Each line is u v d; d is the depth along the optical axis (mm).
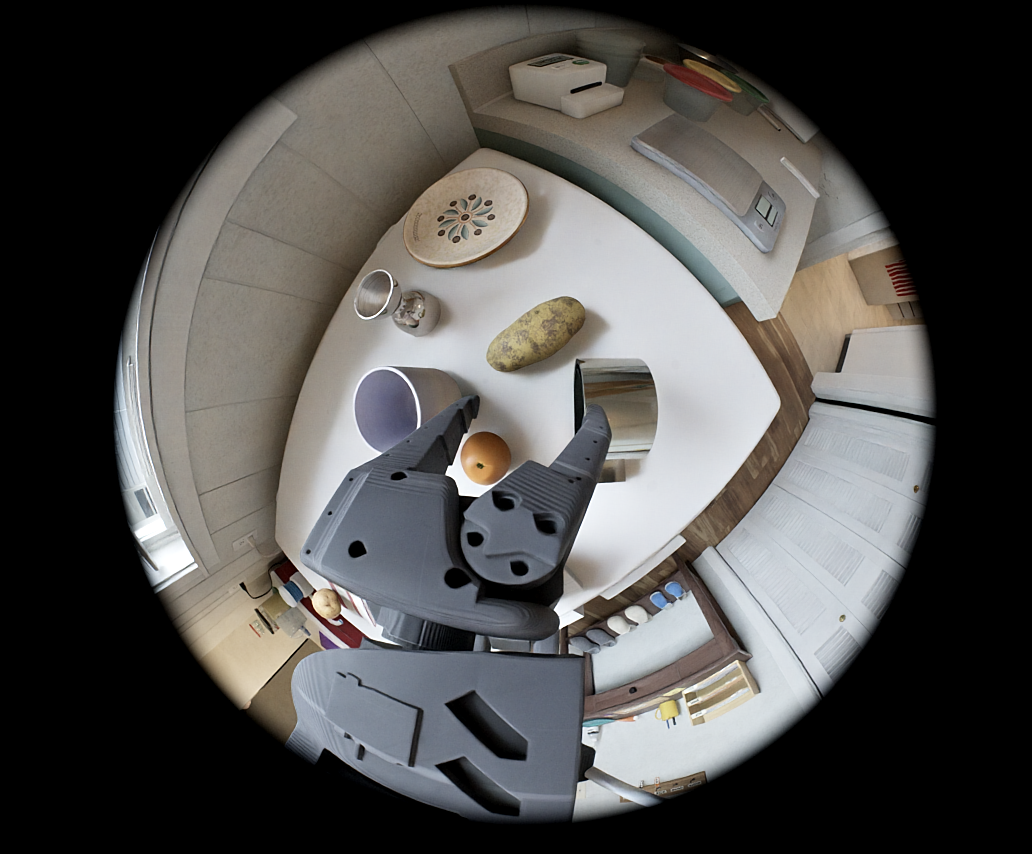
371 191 205
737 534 997
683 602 947
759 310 192
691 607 873
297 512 327
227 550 250
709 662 402
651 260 202
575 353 227
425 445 80
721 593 784
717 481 226
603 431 88
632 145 151
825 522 472
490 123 183
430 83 87
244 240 97
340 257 258
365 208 223
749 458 1002
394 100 89
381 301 183
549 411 238
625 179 186
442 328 238
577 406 230
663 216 202
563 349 228
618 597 1222
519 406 241
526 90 126
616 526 248
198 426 139
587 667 944
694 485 231
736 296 213
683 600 959
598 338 222
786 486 850
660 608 989
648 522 243
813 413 838
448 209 208
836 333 732
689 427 223
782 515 778
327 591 309
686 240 209
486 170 182
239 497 283
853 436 478
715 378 211
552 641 117
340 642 473
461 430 106
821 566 363
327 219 186
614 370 156
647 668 721
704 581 944
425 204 201
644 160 161
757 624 459
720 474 225
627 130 151
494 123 181
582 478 67
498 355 205
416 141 175
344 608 369
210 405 157
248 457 286
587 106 130
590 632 1025
